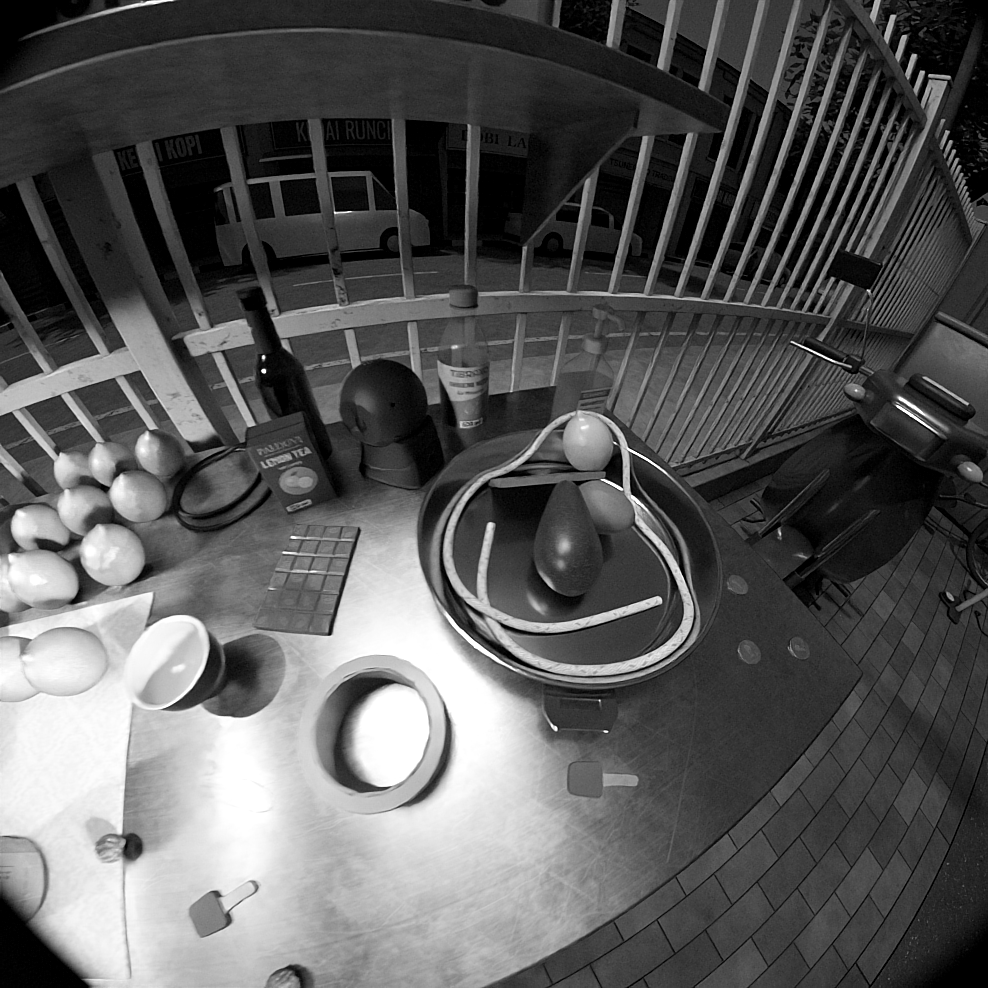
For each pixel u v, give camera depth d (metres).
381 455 0.365
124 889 0.092
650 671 0.208
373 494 0.378
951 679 0.897
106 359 0.317
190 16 0.069
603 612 0.287
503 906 0.136
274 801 0.162
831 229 0.695
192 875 0.114
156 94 0.115
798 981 0.334
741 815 0.172
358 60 0.141
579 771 0.196
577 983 0.410
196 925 0.092
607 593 0.302
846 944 0.370
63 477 0.274
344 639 0.255
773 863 0.577
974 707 0.786
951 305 1.423
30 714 0.140
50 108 0.073
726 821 0.170
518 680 0.246
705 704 0.234
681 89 0.179
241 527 0.324
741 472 1.558
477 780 0.192
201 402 0.419
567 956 0.458
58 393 0.300
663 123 0.230
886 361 1.784
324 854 0.145
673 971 0.414
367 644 0.255
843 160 0.539
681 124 0.221
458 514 0.350
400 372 0.327
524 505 0.377
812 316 0.945
